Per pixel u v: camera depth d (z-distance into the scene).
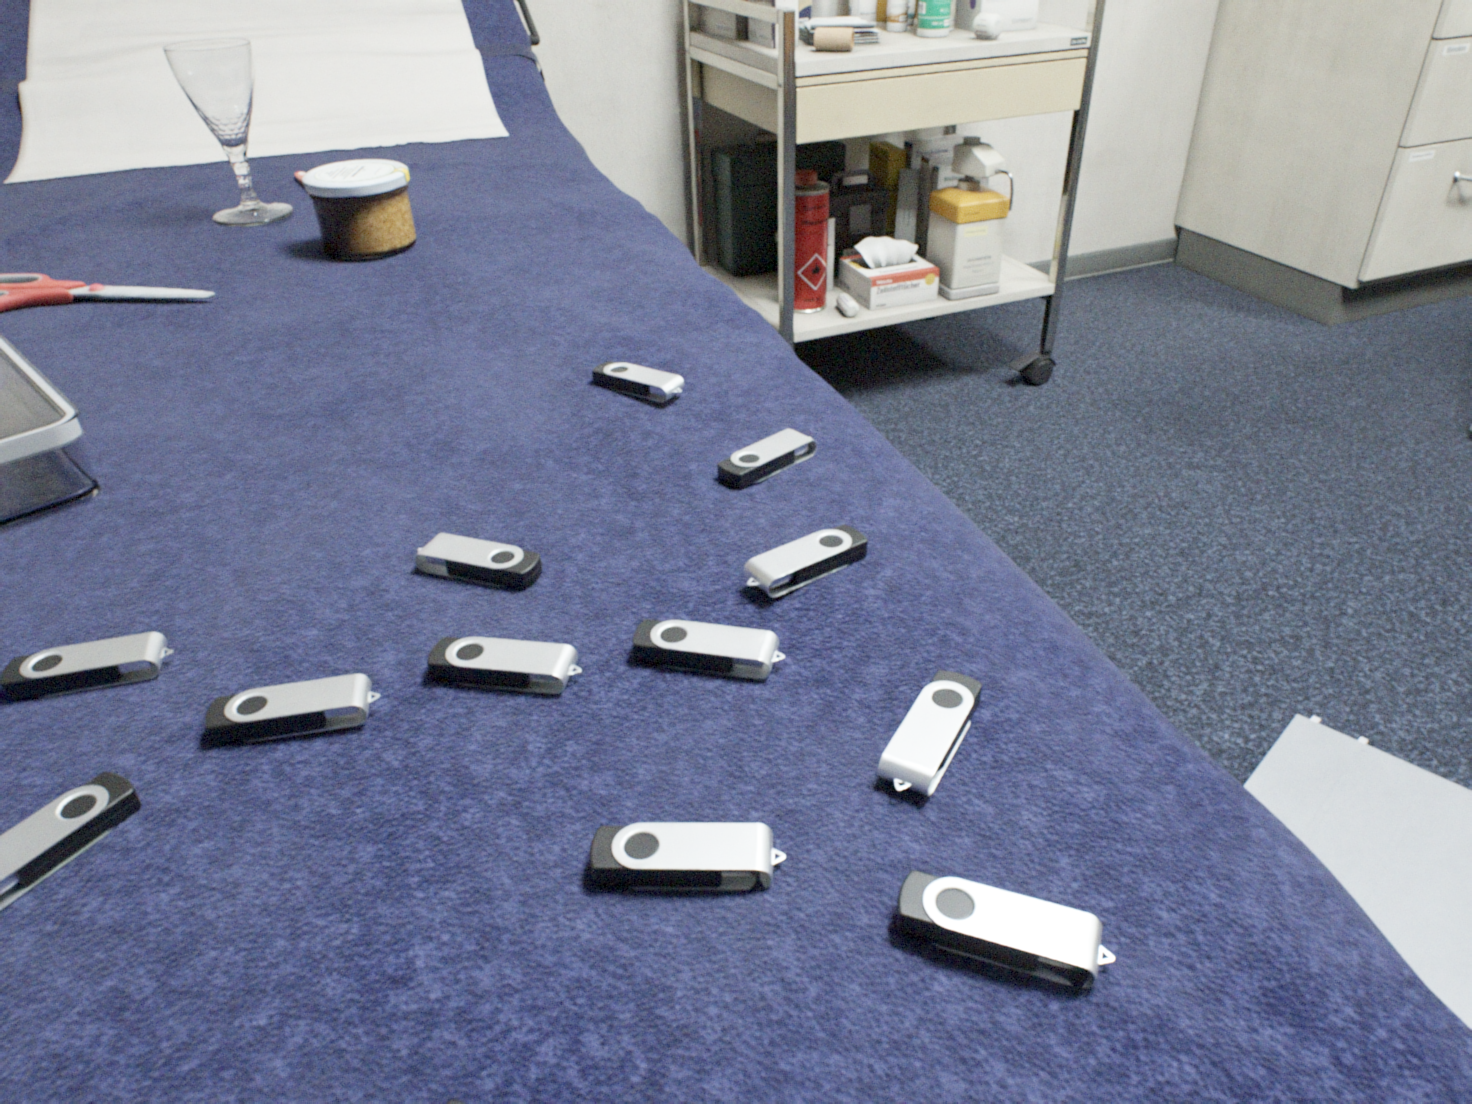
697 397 0.641
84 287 0.819
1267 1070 0.276
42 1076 0.287
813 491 0.537
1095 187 2.586
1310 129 2.312
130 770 0.386
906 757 0.362
